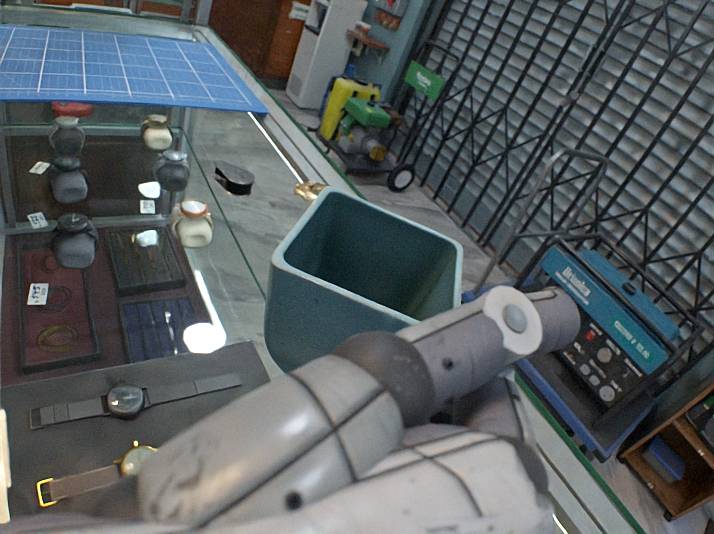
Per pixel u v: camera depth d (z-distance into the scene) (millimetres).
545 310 97
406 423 69
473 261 2414
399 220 240
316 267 265
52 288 773
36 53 439
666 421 1416
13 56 414
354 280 265
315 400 60
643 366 1242
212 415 60
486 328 85
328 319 183
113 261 861
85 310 769
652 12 1591
